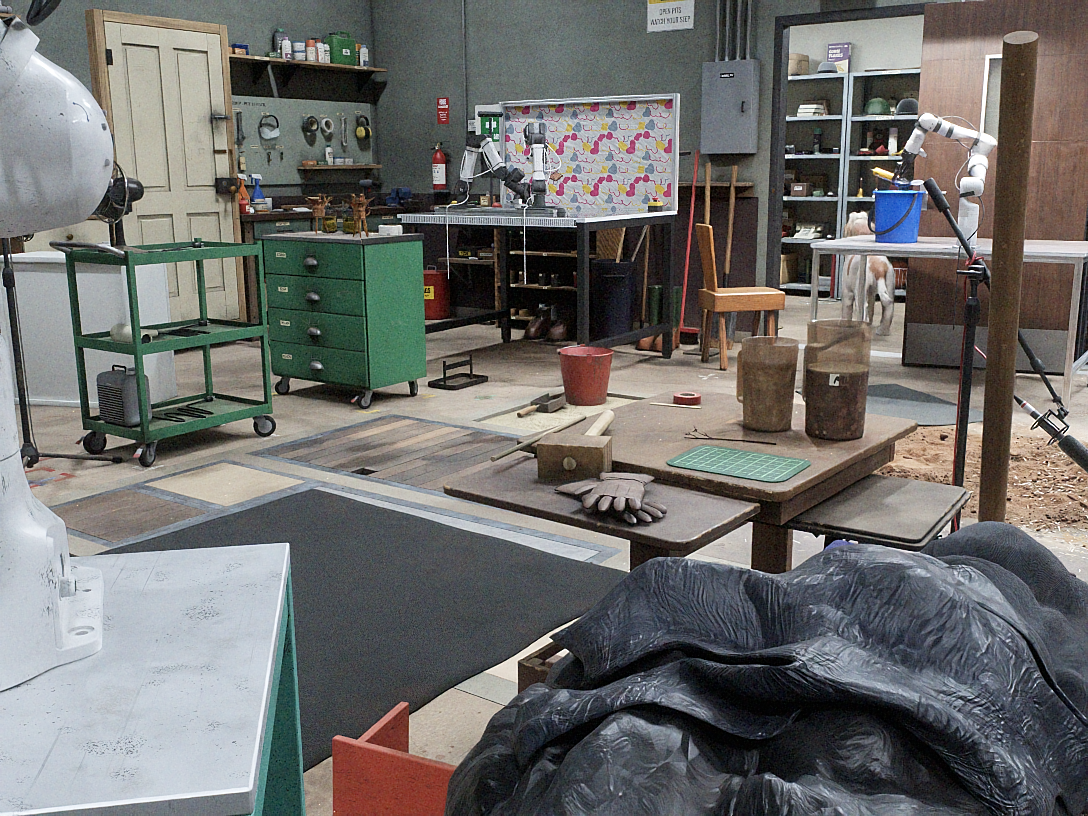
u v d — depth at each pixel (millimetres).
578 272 5796
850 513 2085
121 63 6419
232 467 4373
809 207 10119
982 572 1115
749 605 958
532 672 1825
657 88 7344
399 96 8688
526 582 3118
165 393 5654
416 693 2469
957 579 1007
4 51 614
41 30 6517
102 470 4345
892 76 9447
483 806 868
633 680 915
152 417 4669
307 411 5368
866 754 765
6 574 679
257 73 7794
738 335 7318
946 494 2200
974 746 765
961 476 3040
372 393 5783
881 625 890
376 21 8687
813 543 3443
